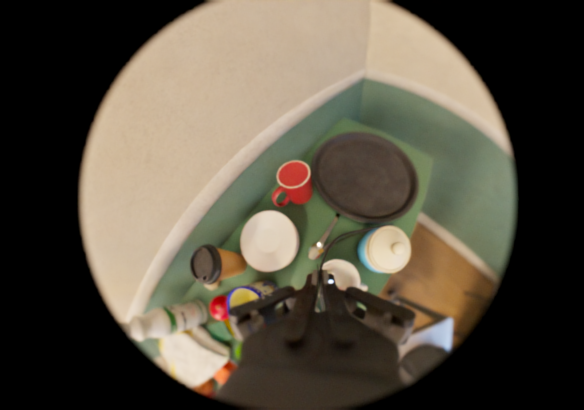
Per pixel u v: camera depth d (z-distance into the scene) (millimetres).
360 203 332
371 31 243
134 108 71
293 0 86
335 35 199
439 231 799
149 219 153
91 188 55
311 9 115
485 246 429
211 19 61
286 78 218
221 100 161
